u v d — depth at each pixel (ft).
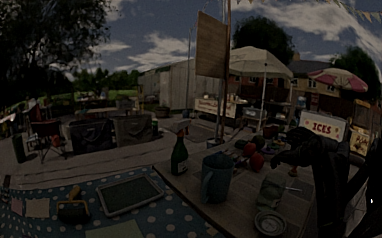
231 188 1.617
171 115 18.698
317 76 13.715
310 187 1.480
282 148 2.718
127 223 1.005
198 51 4.209
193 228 1.050
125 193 1.352
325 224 0.507
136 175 1.672
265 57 9.530
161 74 20.561
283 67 12.544
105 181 1.532
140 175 1.710
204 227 1.064
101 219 0.978
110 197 1.247
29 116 3.833
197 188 1.610
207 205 1.338
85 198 1.171
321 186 0.714
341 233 0.319
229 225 1.080
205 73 4.614
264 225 1.010
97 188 1.304
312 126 7.783
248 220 1.121
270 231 0.930
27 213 0.434
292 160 1.153
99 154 6.758
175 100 20.329
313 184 1.531
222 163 1.575
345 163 0.854
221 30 4.609
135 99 17.925
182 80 20.262
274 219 1.056
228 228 1.047
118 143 7.779
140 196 1.345
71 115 16.281
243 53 10.930
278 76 17.278
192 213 1.225
